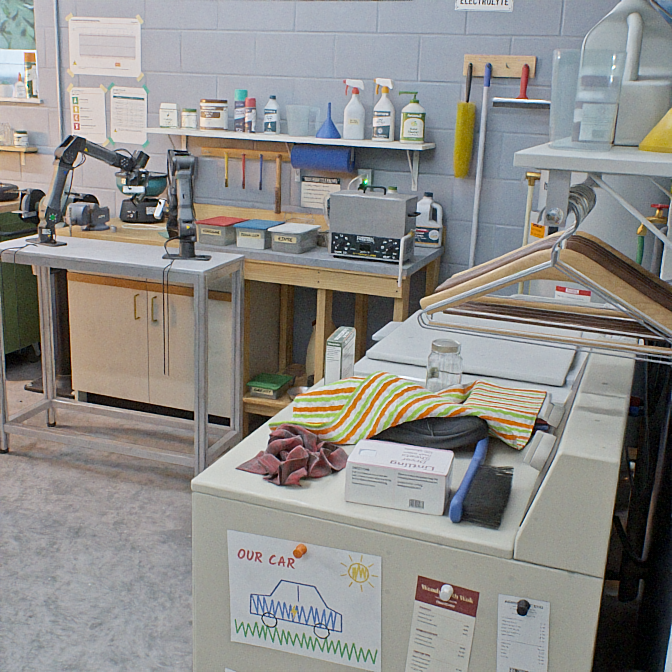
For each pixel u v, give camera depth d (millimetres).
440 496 1394
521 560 1314
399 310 3571
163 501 3391
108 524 3197
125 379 4148
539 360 2190
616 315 1553
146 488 3494
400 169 4042
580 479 1249
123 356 4120
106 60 4445
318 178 4190
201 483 1490
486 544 1328
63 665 2416
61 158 3572
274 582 1484
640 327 1460
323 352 3744
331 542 1424
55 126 4652
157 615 2662
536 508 1284
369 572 1412
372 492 1422
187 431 4087
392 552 1388
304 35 4049
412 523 1376
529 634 1337
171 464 3724
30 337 4792
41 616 2633
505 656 1361
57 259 3422
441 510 1400
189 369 4005
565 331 2476
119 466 3684
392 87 3855
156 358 4056
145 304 4005
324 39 4020
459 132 3819
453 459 1474
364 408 1687
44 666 2409
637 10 1433
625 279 1402
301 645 1496
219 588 1530
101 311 4102
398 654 1431
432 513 1405
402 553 1382
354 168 4122
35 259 3455
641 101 1423
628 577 2455
